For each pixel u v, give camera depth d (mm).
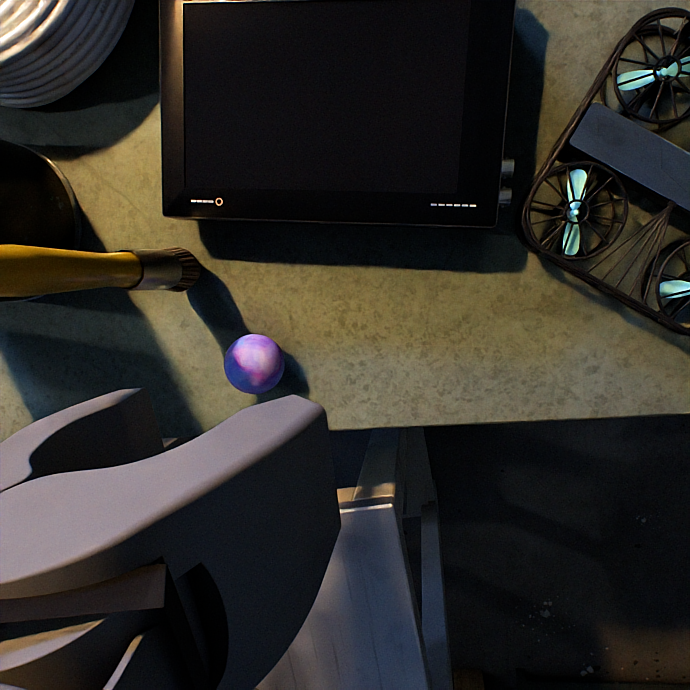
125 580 126
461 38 261
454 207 273
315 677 408
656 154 268
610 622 1229
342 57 270
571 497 1196
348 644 399
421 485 1085
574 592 1229
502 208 301
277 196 285
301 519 180
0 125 335
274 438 165
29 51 275
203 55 280
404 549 413
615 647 1236
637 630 1223
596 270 299
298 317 327
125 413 209
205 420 347
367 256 315
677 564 1186
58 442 180
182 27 278
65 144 331
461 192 272
